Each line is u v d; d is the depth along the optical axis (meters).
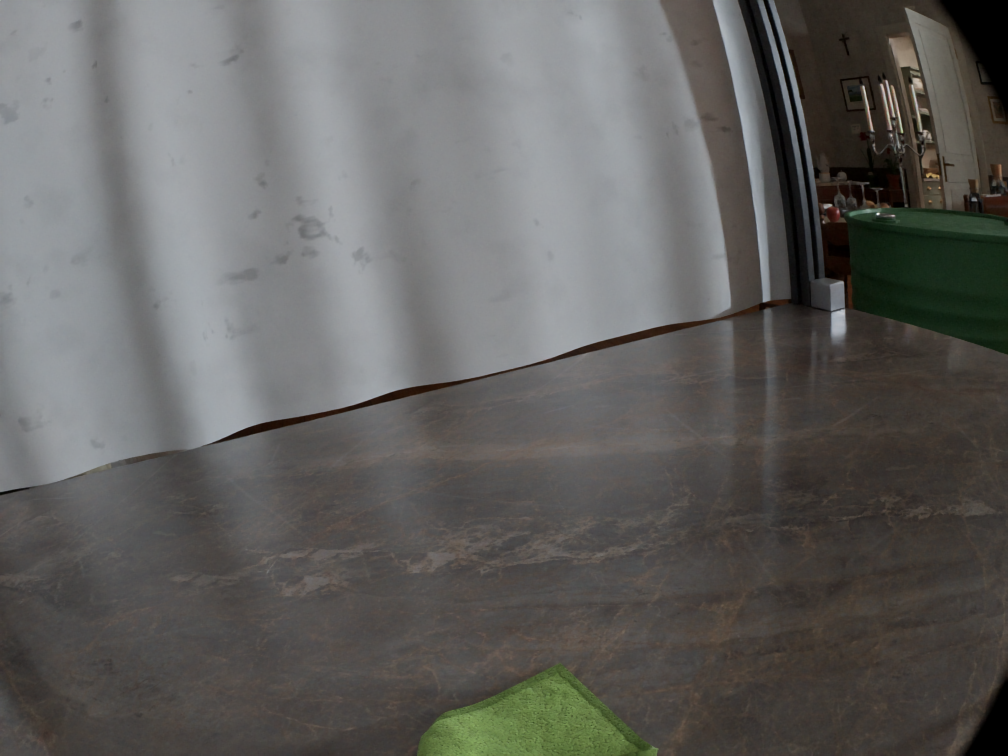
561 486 0.396
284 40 0.546
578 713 0.208
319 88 0.573
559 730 0.202
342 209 0.613
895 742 0.130
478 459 0.466
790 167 0.627
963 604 0.168
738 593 0.248
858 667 0.174
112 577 0.385
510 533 0.356
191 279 0.596
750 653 0.209
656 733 0.188
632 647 0.238
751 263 0.711
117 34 0.503
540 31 0.587
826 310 0.641
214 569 0.378
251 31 0.542
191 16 0.527
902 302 0.815
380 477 0.471
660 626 0.246
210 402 0.628
